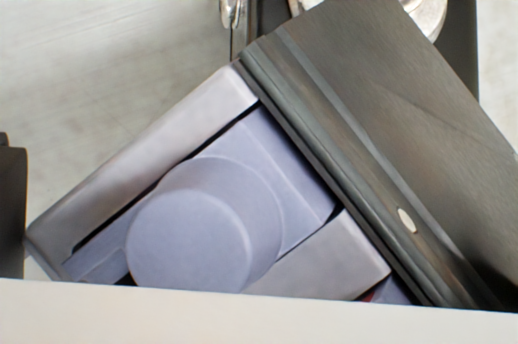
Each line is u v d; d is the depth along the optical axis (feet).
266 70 0.362
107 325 0.164
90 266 0.367
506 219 0.480
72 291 0.175
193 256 0.332
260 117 0.366
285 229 0.355
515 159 0.569
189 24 0.801
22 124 0.766
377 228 0.364
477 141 0.526
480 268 0.406
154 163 0.370
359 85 0.426
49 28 0.784
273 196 0.353
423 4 0.678
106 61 0.785
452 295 0.366
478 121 0.554
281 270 0.370
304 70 0.395
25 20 0.783
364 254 0.366
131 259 0.335
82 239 0.385
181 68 0.792
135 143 0.371
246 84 0.365
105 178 0.374
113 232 0.364
